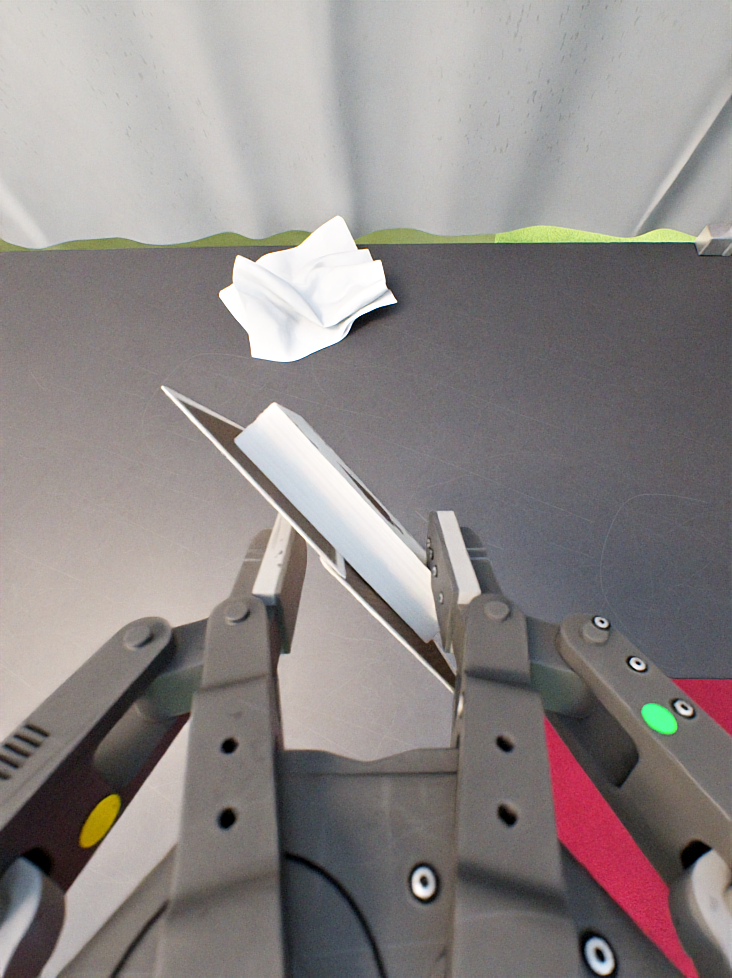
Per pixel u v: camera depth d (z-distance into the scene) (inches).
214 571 16.33
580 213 21.20
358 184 20.29
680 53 14.97
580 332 19.50
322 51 15.28
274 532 4.42
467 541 4.53
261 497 17.39
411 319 20.44
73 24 15.15
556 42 14.92
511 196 20.38
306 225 22.98
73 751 2.44
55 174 20.89
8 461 18.88
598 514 16.19
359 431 18.27
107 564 16.72
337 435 18.26
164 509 17.47
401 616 4.93
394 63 16.29
